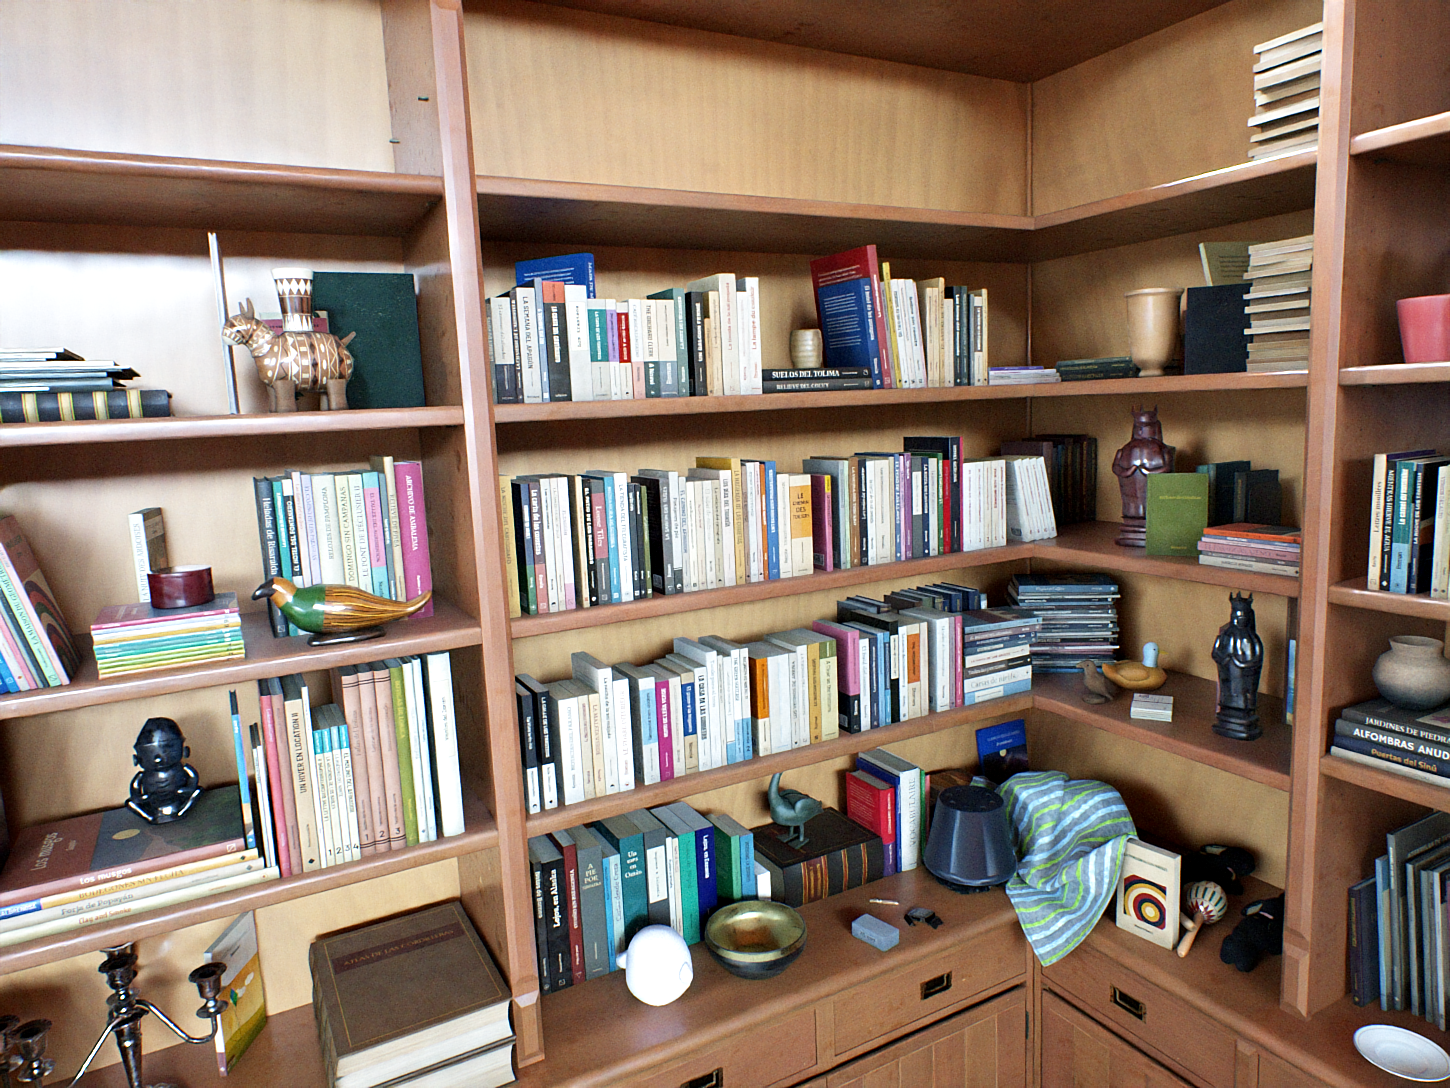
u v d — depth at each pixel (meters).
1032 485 2.023
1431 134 1.292
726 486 1.666
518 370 1.467
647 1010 1.693
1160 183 2.075
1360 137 1.369
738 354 1.648
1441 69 1.488
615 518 1.572
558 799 1.606
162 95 1.501
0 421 1.162
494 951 1.652
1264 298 1.563
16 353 1.160
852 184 2.140
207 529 1.595
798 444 2.144
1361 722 1.477
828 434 2.180
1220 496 1.841
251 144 1.567
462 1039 1.480
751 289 1.649
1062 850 2.046
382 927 1.732
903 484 1.854
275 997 1.728
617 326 1.539
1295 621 1.773
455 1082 1.477
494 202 1.445
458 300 1.378
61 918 1.247
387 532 1.495
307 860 1.386
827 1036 1.792
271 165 1.269
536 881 1.717
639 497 1.587
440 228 1.431
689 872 1.874
